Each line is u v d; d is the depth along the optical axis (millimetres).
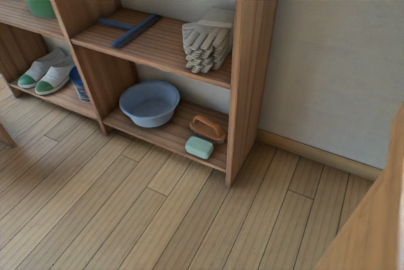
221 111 1168
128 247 884
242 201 983
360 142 953
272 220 933
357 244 234
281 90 965
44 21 980
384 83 791
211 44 719
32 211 977
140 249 879
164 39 875
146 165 1099
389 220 147
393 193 155
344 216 936
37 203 998
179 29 916
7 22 999
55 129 1246
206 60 720
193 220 940
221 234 905
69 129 1243
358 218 260
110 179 1059
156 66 792
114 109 1190
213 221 935
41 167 1105
